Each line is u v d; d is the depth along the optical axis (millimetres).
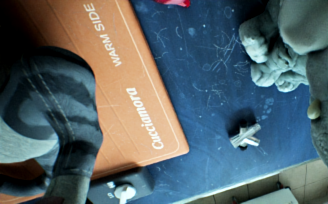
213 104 320
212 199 1485
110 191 298
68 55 140
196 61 279
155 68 256
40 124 163
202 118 325
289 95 362
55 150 224
